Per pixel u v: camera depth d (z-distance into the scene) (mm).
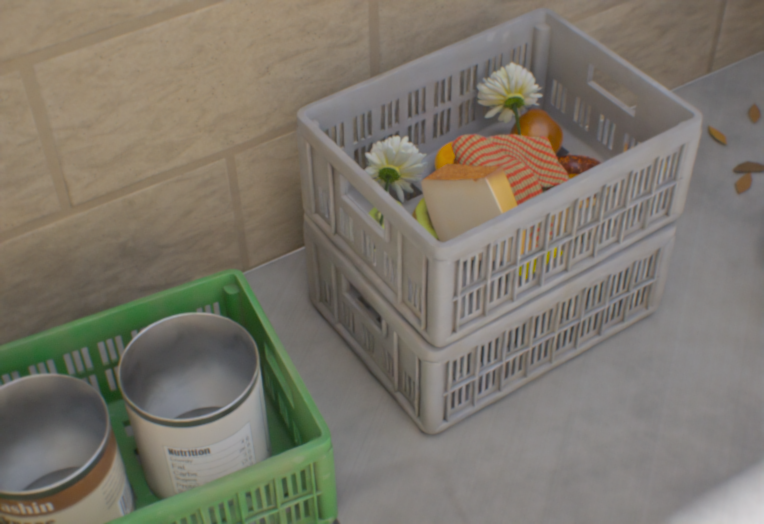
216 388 1453
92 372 1437
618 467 1430
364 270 1404
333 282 1511
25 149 1343
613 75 1474
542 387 1521
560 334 1498
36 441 1363
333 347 1573
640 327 1594
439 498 1401
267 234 1650
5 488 1357
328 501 1327
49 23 1260
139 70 1360
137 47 1340
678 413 1489
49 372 1403
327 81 1533
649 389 1517
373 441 1461
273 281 1663
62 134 1356
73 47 1296
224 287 1441
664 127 1433
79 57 1306
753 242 1712
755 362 1548
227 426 1281
